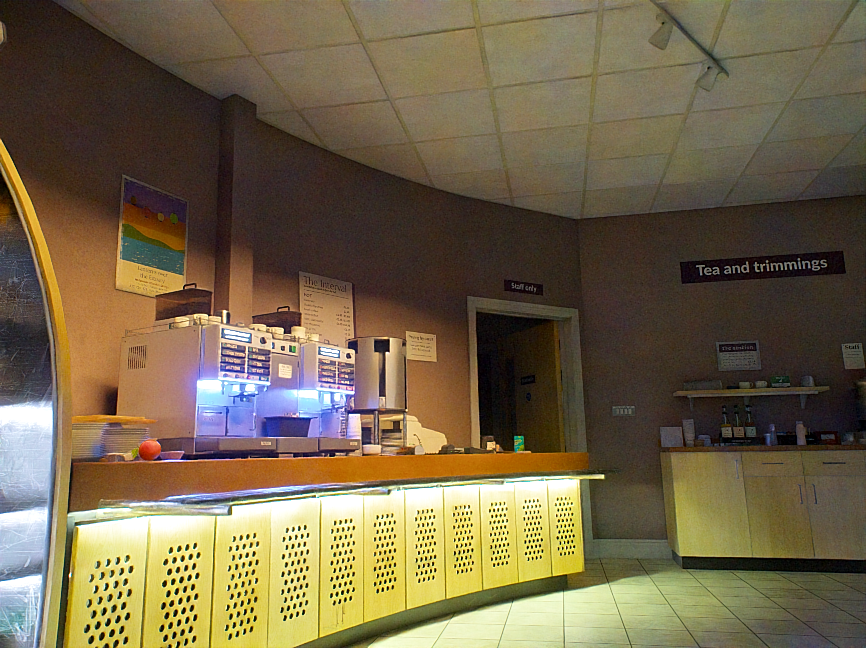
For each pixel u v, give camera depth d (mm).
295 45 3629
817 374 5781
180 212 3802
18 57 3076
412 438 4367
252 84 3995
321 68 3842
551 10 3389
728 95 4240
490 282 5742
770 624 3559
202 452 2754
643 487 5869
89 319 3259
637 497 5864
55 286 2028
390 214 5208
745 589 4448
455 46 3659
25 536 1865
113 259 3410
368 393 3918
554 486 4496
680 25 3538
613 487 5913
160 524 2306
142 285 3535
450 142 4768
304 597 2936
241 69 3842
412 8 3350
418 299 5270
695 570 5163
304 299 4477
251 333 2975
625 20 3483
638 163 5187
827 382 5757
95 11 3346
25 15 3131
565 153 4984
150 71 3745
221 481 2498
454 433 5289
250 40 3582
